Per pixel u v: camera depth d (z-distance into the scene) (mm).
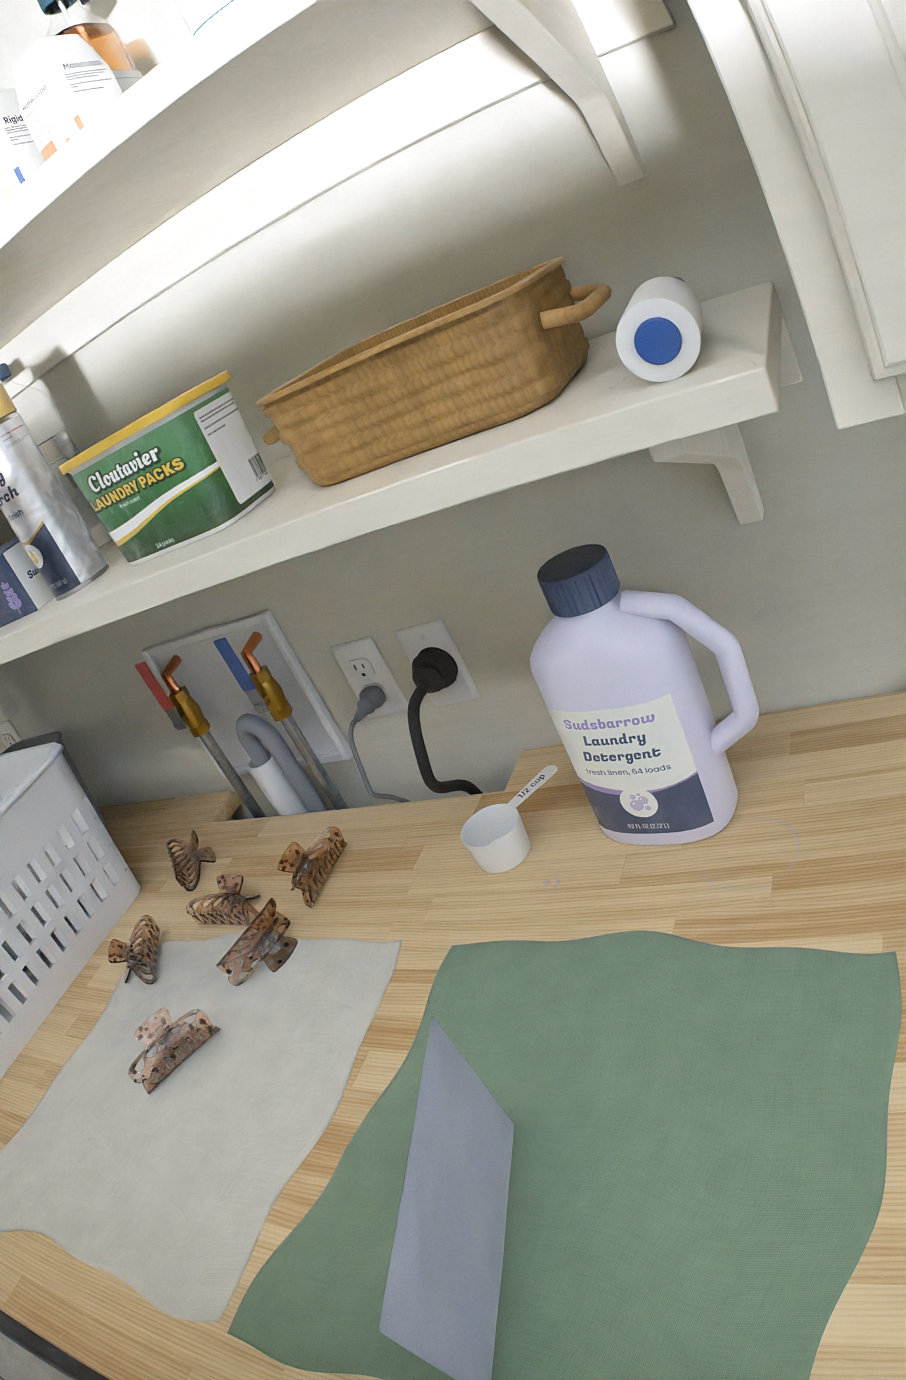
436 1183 478
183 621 1158
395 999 799
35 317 906
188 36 682
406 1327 394
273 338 860
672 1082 596
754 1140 526
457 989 776
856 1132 495
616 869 821
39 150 570
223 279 836
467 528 920
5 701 1383
